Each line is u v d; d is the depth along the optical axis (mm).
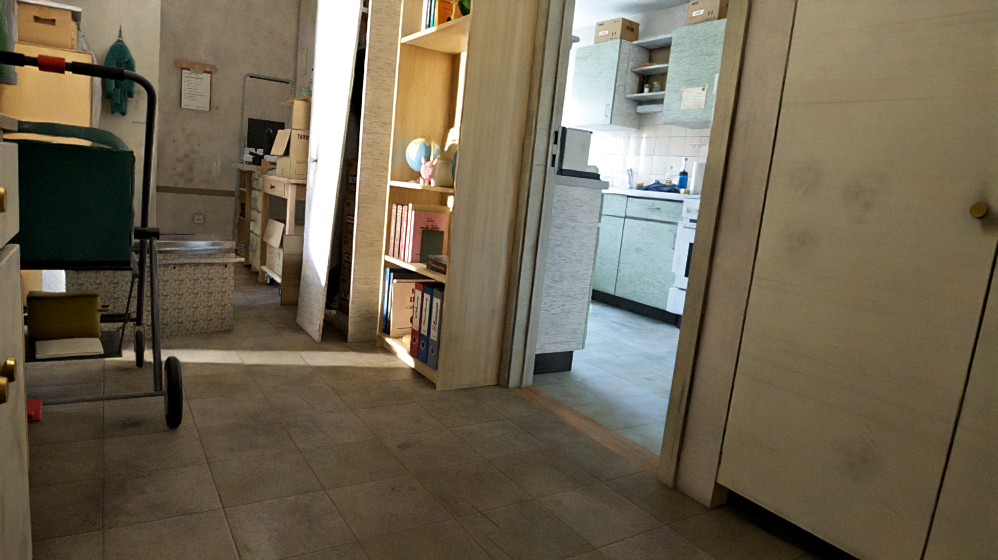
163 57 4729
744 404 1588
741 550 1481
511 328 2481
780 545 1519
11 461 866
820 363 1416
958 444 1177
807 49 1436
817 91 1417
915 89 1239
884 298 1296
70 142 2982
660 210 4186
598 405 2424
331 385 2340
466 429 2056
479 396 2389
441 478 1698
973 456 1155
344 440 1874
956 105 1177
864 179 1329
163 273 2667
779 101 1498
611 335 3678
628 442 2083
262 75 4909
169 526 1340
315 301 2961
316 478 1625
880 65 1297
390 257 2807
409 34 2718
